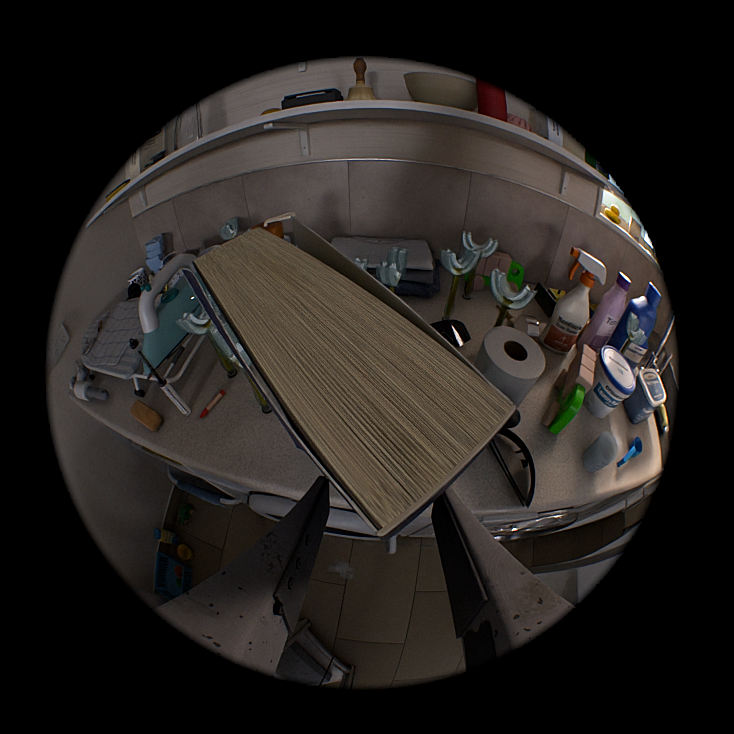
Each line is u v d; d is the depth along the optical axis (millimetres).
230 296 63
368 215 621
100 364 389
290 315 55
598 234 458
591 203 399
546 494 309
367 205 598
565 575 599
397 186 544
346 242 616
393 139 448
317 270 66
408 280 558
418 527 704
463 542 62
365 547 1005
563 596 519
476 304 591
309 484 345
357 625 750
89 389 401
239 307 60
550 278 641
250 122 260
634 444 300
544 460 345
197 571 846
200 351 512
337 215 630
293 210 626
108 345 430
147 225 632
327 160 503
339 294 58
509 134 259
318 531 84
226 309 60
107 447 638
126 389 448
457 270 454
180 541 932
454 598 54
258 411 419
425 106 229
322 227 664
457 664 511
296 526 69
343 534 811
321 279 63
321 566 945
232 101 320
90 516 418
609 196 406
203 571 854
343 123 422
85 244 385
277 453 374
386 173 520
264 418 411
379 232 657
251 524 1055
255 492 670
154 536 769
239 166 517
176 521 1005
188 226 660
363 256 566
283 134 446
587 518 576
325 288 60
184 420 405
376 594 856
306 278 64
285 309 57
